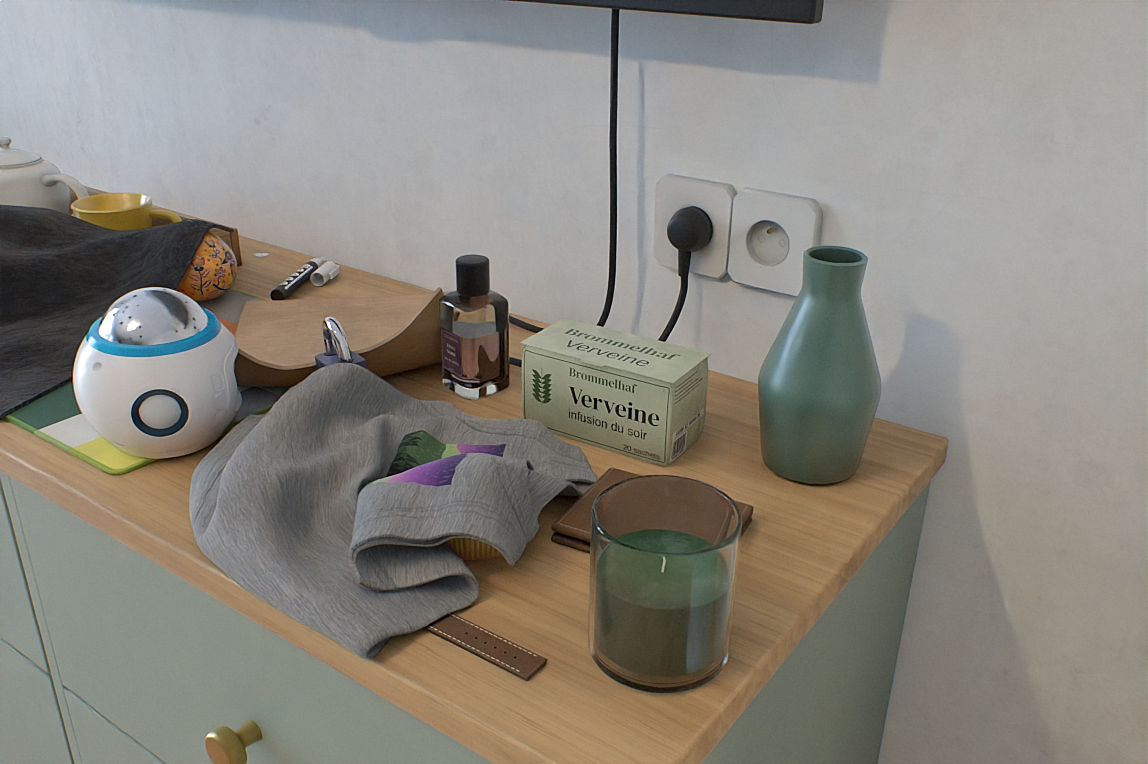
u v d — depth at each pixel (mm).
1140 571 764
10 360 886
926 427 826
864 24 748
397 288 1110
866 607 765
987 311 766
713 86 836
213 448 719
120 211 1101
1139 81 658
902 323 809
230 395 750
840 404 699
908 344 812
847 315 694
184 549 653
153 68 1278
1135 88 661
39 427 794
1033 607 824
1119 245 697
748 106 823
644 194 911
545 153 961
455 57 986
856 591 727
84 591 791
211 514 653
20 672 947
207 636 691
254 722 692
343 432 739
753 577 636
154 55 1268
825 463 725
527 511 645
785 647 593
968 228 753
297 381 830
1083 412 749
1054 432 767
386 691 560
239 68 1181
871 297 817
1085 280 718
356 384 764
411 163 1069
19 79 1478
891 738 953
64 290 976
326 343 795
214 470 687
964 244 759
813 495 728
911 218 776
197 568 644
